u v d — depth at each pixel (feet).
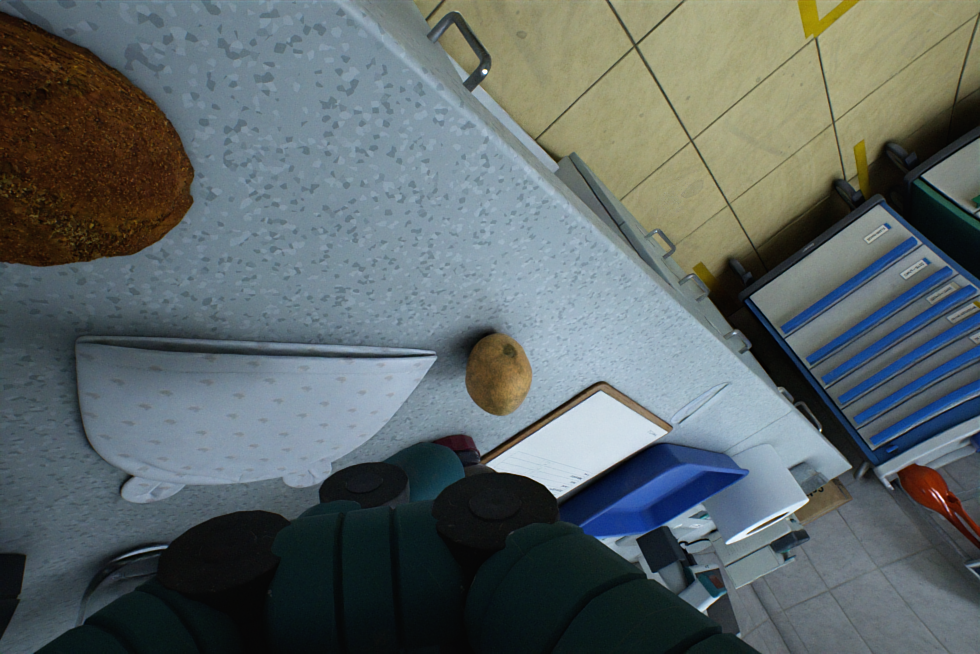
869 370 5.795
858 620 6.523
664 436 2.127
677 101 4.743
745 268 7.582
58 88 0.493
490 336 1.067
